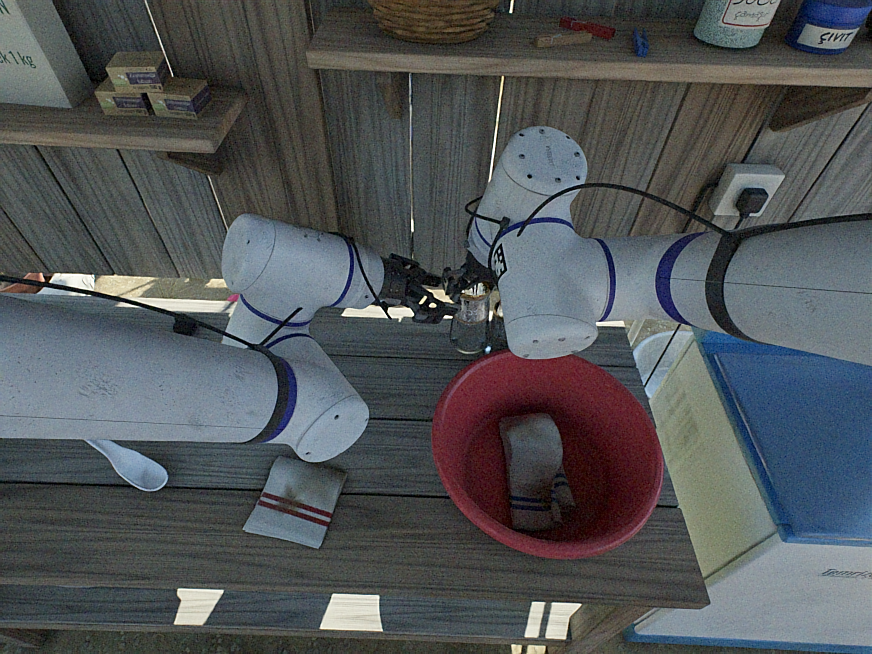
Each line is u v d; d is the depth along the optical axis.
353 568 0.763
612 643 1.408
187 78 0.731
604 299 0.546
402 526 0.808
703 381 1.028
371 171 0.902
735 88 0.777
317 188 0.913
